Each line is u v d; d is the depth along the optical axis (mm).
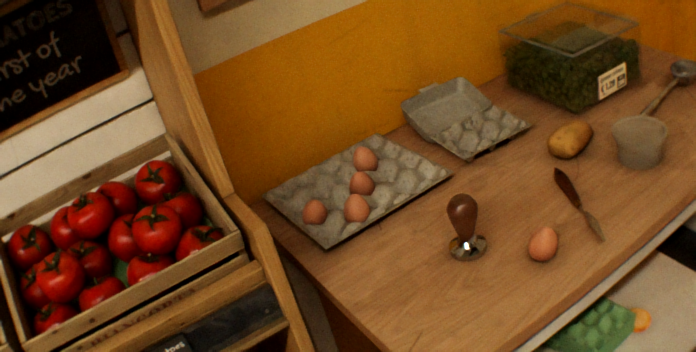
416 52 1306
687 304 1449
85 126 993
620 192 994
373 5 1216
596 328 1368
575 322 1410
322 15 1169
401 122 1348
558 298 842
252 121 1173
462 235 945
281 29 1137
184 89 813
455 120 1284
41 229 901
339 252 1040
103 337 796
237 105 1146
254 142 1190
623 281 1583
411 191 1123
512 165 1130
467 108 1305
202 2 1020
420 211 1082
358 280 973
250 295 869
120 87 1003
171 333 835
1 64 876
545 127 1208
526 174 1098
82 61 946
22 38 881
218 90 1117
